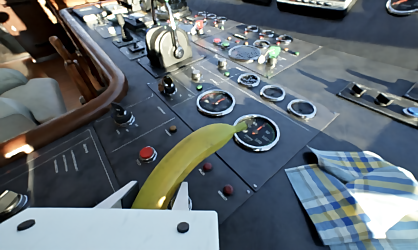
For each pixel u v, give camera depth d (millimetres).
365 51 506
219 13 874
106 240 76
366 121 342
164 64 529
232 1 841
